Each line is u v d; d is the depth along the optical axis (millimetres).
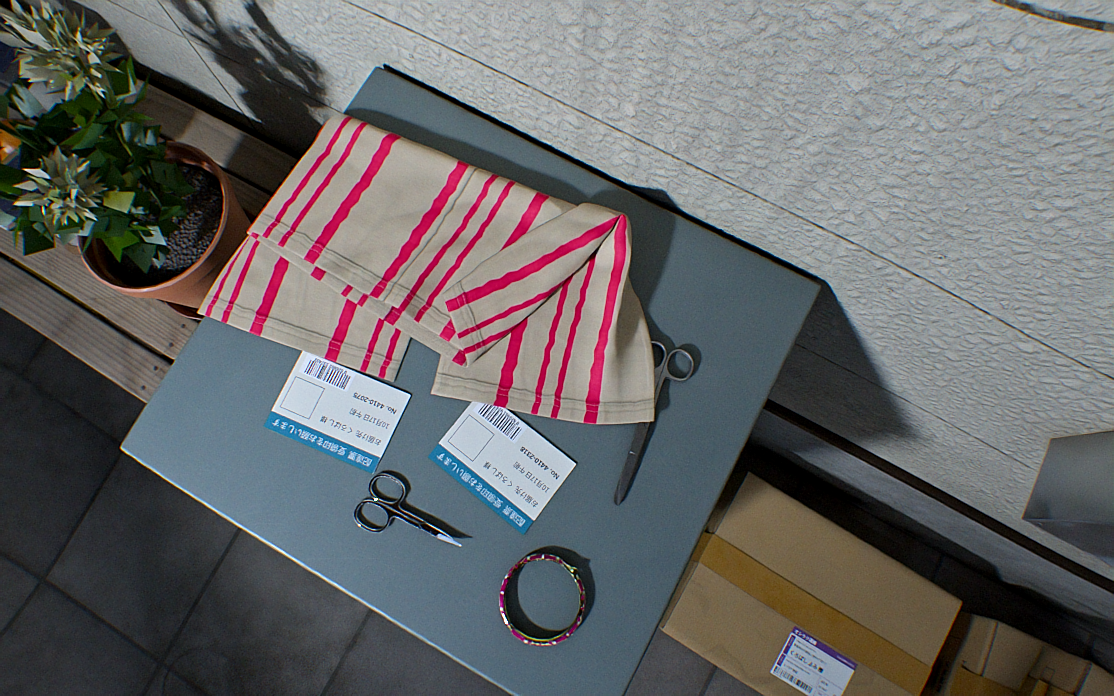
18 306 885
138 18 819
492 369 534
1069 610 1112
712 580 1012
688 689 1153
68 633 1185
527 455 518
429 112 589
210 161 739
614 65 442
